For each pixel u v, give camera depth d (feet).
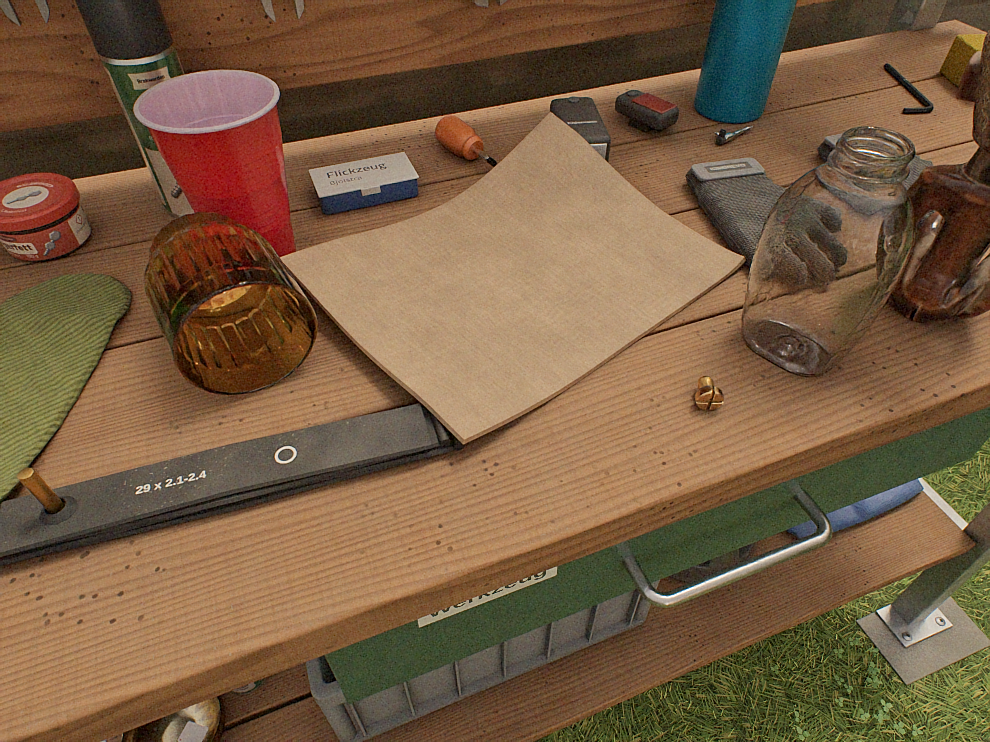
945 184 1.355
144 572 1.125
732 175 1.874
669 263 1.680
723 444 1.307
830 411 1.365
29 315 1.527
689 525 1.472
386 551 1.149
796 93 2.381
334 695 2.139
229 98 1.575
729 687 3.487
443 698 2.583
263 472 1.207
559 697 2.650
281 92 2.452
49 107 1.763
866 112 2.277
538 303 1.576
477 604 1.338
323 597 1.093
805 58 2.590
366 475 1.257
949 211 1.385
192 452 1.295
